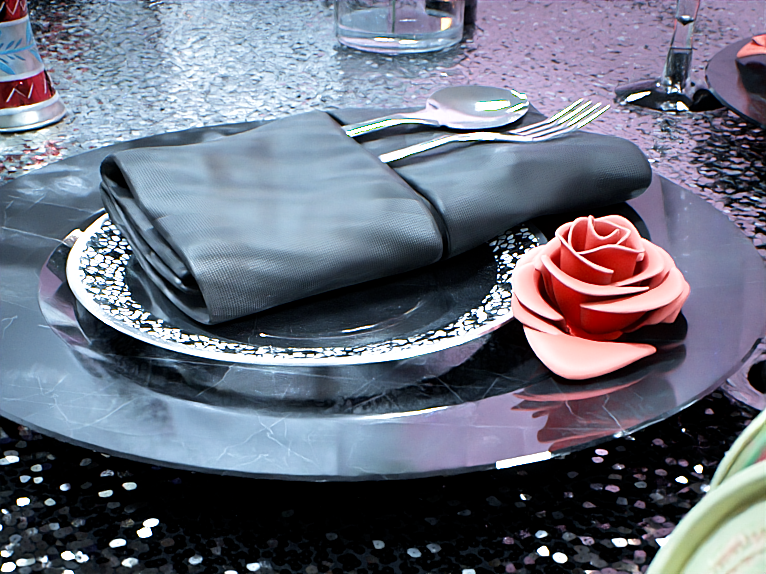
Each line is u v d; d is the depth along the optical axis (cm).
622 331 39.9
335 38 78.6
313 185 45.1
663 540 33.1
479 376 39.8
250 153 46.6
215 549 32.8
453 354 41.1
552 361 37.4
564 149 47.3
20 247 46.0
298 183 45.2
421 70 72.2
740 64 66.6
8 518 33.9
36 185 50.5
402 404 38.3
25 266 44.7
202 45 77.1
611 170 47.0
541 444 33.4
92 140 61.3
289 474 32.0
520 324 43.0
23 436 37.5
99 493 34.9
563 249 38.1
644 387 36.4
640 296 37.3
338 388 39.1
